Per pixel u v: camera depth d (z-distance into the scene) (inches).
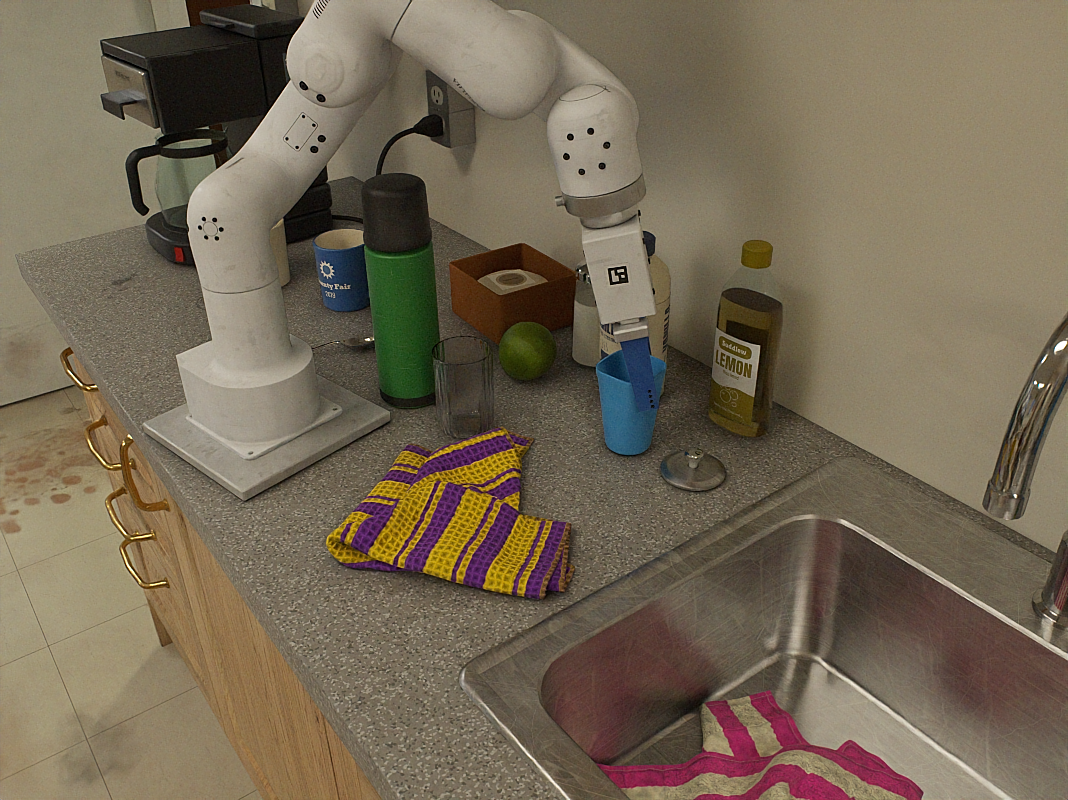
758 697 37.45
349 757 36.75
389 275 40.51
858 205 37.02
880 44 34.03
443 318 52.01
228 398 39.30
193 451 40.29
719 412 41.70
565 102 32.72
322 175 60.99
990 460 35.87
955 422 36.60
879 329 38.11
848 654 38.06
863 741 35.79
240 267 37.21
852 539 36.36
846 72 35.53
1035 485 34.66
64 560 89.41
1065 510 34.00
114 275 57.76
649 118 44.90
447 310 52.85
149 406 44.59
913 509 36.96
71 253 60.91
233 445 40.29
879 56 34.21
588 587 33.65
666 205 45.89
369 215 39.59
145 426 42.13
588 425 42.63
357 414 42.62
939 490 38.12
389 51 34.99
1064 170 30.22
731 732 35.53
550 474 39.49
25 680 76.74
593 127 32.34
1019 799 33.20
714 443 41.25
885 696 37.04
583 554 35.16
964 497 37.36
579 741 33.33
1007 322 33.52
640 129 45.64
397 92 63.56
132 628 81.68
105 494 98.23
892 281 36.88
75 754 70.50
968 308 34.59
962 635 33.40
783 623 38.93
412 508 35.44
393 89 63.87
